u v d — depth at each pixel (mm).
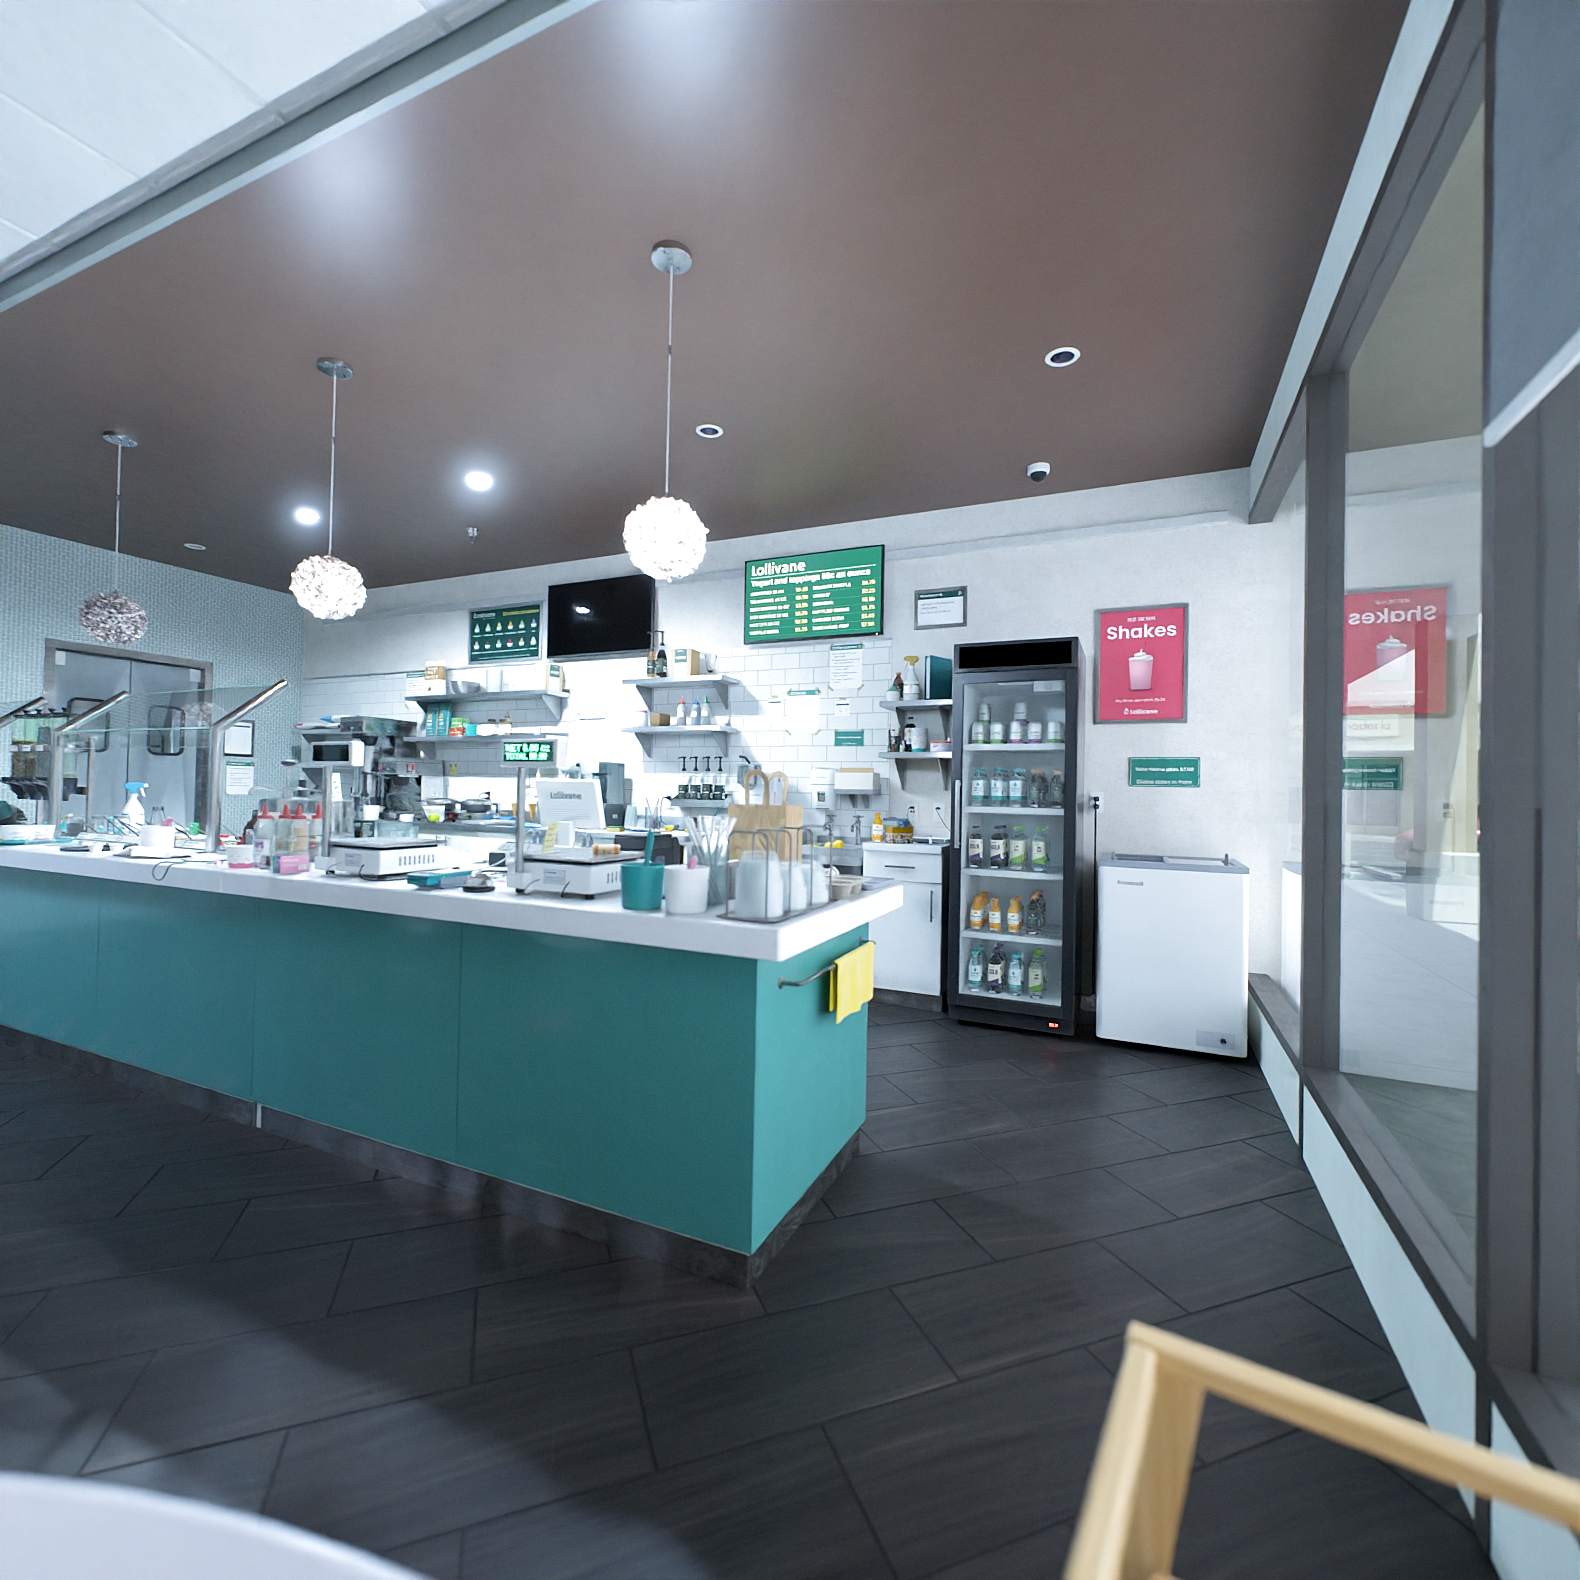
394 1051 2250
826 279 2542
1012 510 4397
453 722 6018
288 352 3037
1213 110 1892
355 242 2413
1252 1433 1400
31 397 3438
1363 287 2090
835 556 4785
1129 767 4103
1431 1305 1423
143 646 5921
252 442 3849
